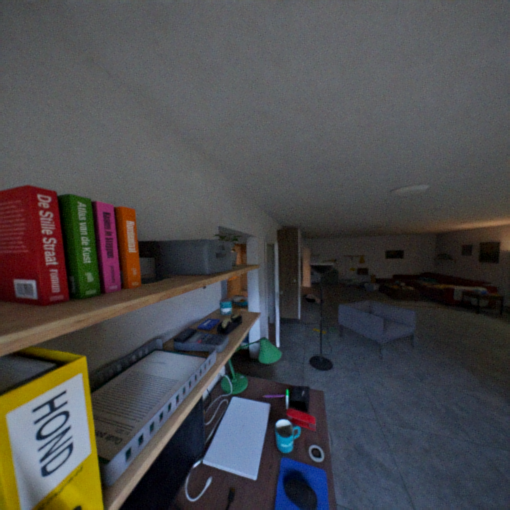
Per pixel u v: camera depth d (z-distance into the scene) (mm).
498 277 4254
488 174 1303
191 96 616
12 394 174
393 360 2222
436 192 1700
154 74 538
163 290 363
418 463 1150
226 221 1299
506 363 2133
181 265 608
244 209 1665
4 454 169
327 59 503
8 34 355
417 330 3034
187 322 879
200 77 549
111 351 540
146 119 657
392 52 487
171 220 777
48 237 267
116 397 438
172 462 527
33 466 188
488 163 1134
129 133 595
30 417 186
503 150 985
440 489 1024
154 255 491
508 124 778
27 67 379
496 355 2295
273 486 632
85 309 246
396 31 441
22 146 372
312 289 6375
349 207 2245
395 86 589
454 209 2447
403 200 1960
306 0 384
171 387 468
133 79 552
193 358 595
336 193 1686
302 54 489
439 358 2249
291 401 958
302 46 470
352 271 7209
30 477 186
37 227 256
